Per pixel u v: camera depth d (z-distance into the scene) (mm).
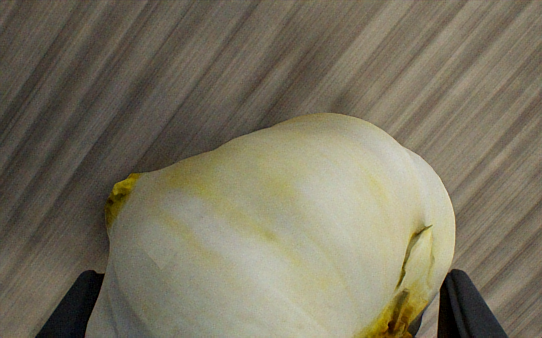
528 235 147
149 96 121
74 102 119
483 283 151
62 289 135
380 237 97
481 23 124
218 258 93
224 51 119
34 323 137
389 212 98
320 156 98
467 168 137
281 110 126
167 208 100
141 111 122
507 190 141
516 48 128
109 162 125
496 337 110
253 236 94
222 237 94
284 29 119
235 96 123
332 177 97
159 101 121
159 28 116
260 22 118
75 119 120
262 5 117
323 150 99
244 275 92
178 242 95
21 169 123
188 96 122
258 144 101
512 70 129
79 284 121
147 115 122
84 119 121
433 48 125
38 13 112
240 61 120
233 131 126
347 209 96
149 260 96
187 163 109
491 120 133
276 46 120
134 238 99
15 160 122
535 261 150
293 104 125
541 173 141
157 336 94
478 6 123
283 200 95
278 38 120
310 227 94
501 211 143
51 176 124
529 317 157
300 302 94
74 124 121
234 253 93
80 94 119
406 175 107
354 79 125
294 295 93
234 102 124
